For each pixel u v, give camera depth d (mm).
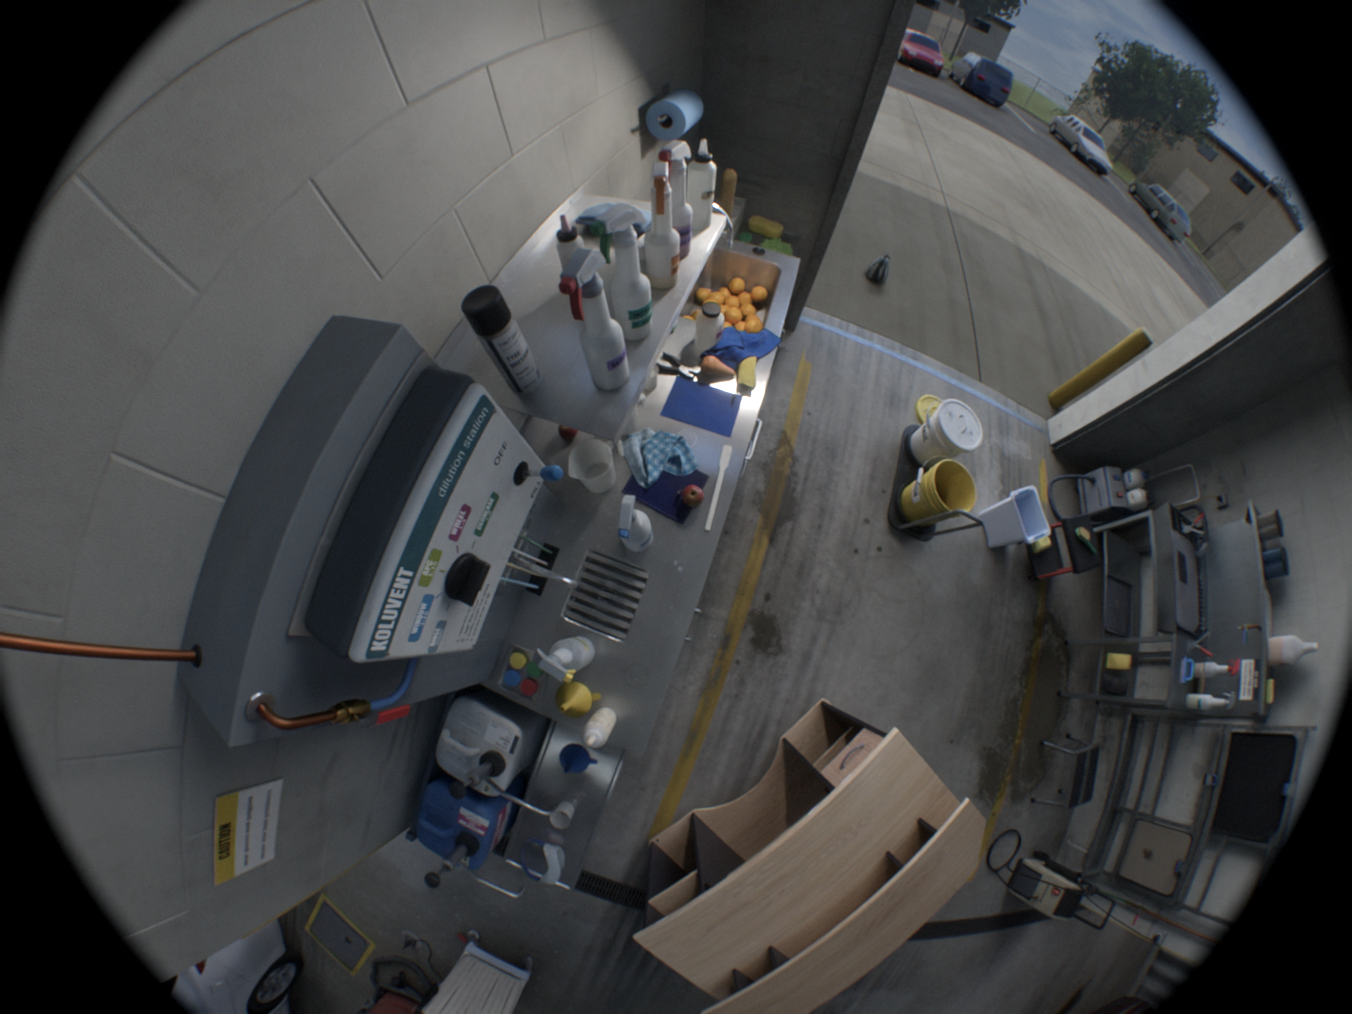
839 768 1091
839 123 1101
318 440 318
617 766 1038
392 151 331
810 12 684
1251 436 731
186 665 229
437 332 608
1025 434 2214
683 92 832
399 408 401
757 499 2041
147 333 147
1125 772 1096
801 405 2224
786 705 1718
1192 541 1079
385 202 372
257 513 291
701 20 803
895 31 614
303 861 411
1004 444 2180
